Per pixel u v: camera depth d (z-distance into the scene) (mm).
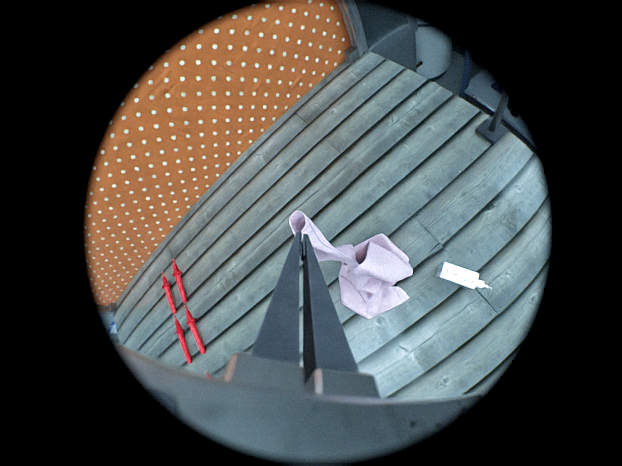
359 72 647
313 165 620
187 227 774
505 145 430
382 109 579
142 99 436
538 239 362
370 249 396
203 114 569
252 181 698
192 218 774
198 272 693
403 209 490
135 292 825
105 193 536
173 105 500
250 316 575
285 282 91
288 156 665
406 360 410
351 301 476
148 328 738
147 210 680
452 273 369
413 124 532
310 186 605
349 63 674
